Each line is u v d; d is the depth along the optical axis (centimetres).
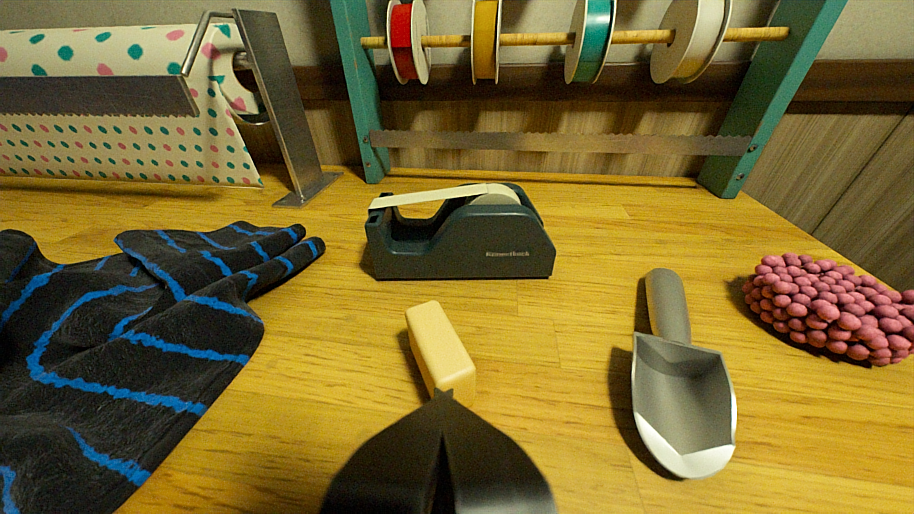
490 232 22.2
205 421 16.1
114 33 31.6
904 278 48.0
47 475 12.6
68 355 19.0
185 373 18.0
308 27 40.2
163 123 34.5
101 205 38.7
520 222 21.7
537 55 38.3
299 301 23.5
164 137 35.6
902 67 32.9
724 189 36.5
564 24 36.2
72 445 14.0
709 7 27.5
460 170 46.9
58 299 18.6
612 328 20.8
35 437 13.3
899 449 14.5
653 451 13.5
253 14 29.9
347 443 15.1
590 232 31.2
